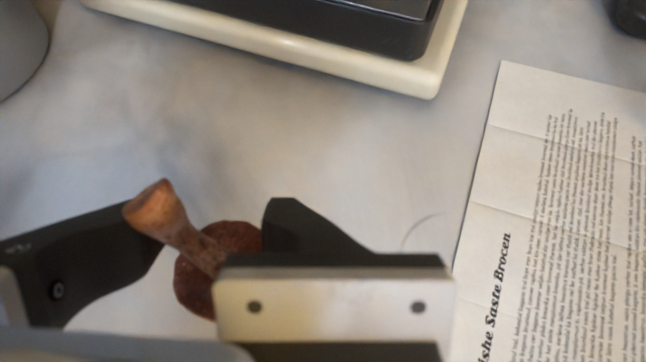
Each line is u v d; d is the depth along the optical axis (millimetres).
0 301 74
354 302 74
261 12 263
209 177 265
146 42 321
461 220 247
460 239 240
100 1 306
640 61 299
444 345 77
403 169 264
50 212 257
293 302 74
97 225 120
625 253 234
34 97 299
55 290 108
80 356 56
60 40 325
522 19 321
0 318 75
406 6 235
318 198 256
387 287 73
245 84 299
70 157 275
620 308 220
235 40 287
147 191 121
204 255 136
